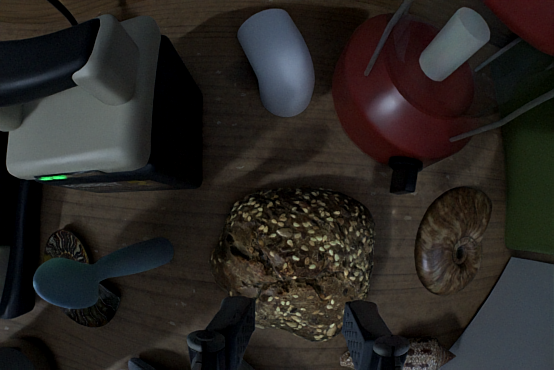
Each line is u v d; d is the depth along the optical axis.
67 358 0.199
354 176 0.221
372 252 0.196
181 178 0.168
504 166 0.223
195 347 0.074
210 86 0.228
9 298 0.177
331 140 0.224
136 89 0.110
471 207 0.206
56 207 0.216
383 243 0.216
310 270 0.171
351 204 0.195
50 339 0.201
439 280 0.201
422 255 0.207
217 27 0.234
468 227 0.204
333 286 0.177
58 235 0.200
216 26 0.234
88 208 0.217
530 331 0.143
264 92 0.197
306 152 0.223
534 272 0.170
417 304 0.210
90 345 0.202
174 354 0.204
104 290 0.196
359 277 0.182
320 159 0.222
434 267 0.202
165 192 0.219
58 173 0.111
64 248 0.199
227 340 0.083
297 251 0.174
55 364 0.198
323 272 0.176
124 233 0.215
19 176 0.109
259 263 0.176
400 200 0.220
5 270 0.178
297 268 0.170
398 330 0.208
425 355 0.174
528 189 0.181
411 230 0.217
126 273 0.144
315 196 0.196
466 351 0.179
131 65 0.099
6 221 0.175
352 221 0.186
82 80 0.077
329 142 0.224
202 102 0.220
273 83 0.184
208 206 0.218
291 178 0.221
